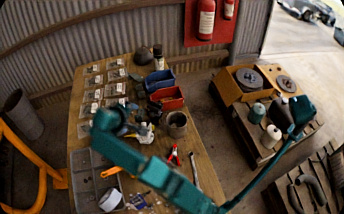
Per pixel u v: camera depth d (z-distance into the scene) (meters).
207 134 1.896
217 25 1.925
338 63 3.091
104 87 1.148
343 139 1.686
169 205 0.690
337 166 1.168
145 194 0.706
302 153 1.661
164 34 1.984
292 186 1.133
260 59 2.801
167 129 0.900
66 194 1.417
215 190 0.728
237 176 1.578
